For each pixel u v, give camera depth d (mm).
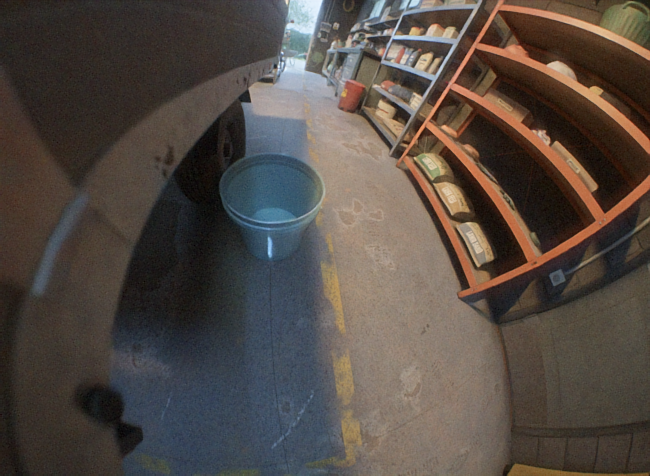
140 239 465
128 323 314
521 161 618
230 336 434
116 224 68
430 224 1041
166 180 129
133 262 415
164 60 64
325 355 485
